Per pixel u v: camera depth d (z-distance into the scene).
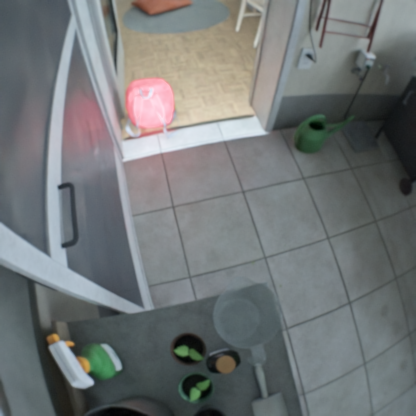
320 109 1.718
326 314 1.324
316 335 1.277
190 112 1.882
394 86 1.570
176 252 1.470
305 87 1.497
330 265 1.441
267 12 1.203
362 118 1.901
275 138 1.802
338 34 1.128
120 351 0.544
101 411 0.400
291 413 0.478
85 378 0.343
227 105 1.919
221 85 2.014
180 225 1.533
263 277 1.418
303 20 1.040
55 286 0.363
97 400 0.485
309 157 1.743
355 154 1.774
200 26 2.442
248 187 1.638
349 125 1.850
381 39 1.149
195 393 0.424
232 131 1.815
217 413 0.446
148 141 1.771
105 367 0.440
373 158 1.769
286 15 1.054
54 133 0.494
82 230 0.588
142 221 1.539
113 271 0.779
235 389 0.512
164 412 0.421
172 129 1.811
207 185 1.639
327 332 1.281
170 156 1.722
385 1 0.876
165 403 0.494
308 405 1.101
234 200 1.601
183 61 2.152
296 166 1.710
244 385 0.516
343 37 1.148
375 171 1.720
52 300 0.657
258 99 1.752
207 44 2.282
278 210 1.579
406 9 0.895
